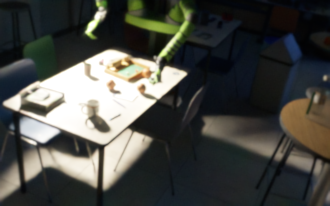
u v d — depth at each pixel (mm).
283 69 3803
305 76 5174
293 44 3877
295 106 1949
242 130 3677
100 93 2457
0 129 3197
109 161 2994
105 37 5582
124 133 3376
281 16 5350
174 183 2855
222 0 6818
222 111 3975
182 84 4450
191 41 3637
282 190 2939
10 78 2513
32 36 4728
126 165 2976
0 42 4265
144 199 2663
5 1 4002
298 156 3392
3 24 4226
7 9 3798
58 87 2459
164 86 2669
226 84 4609
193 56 5330
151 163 3038
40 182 2686
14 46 4380
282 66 3797
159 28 2996
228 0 7047
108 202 2594
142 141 3299
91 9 5583
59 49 4946
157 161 3072
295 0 5921
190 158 3164
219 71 3804
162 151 3203
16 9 3824
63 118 2134
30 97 2223
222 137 3519
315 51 6071
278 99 3952
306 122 1808
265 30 6220
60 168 2847
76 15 5451
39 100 2205
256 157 3297
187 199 2717
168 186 2818
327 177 1898
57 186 2671
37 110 2176
